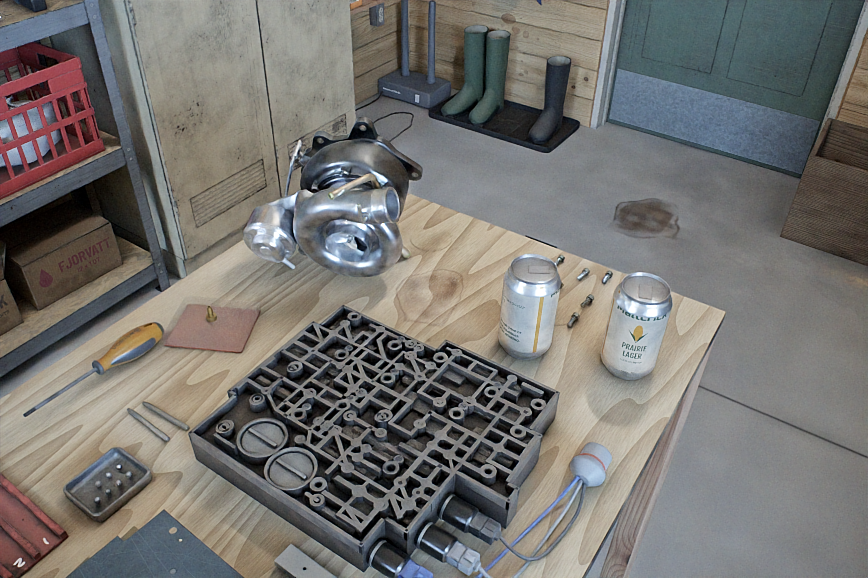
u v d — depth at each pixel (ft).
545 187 9.702
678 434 3.352
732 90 9.928
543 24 10.697
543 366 2.841
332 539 2.137
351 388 2.535
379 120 11.229
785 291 8.011
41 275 6.790
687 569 5.320
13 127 5.821
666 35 10.045
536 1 10.566
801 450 6.224
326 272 3.296
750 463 6.109
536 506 2.330
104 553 2.017
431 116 11.288
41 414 2.589
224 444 2.343
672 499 5.815
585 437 2.561
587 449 2.390
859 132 8.853
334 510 2.164
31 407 2.614
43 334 6.691
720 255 8.537
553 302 2.691
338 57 8.573
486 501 2.242
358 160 3.048
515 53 11.223
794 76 9.353
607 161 10.318
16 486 2.338
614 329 2.668
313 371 2.619
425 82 11.709
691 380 2.836
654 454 3.279
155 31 6.322
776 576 5.271
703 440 6.307
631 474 2.435
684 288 8.020
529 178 9.884
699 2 9.556
